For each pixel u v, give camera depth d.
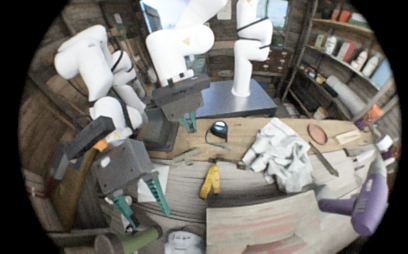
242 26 0.277
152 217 0.217
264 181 0.254
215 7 0.153
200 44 0.172
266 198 0.225
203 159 0.318
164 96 0.169
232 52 1.446
